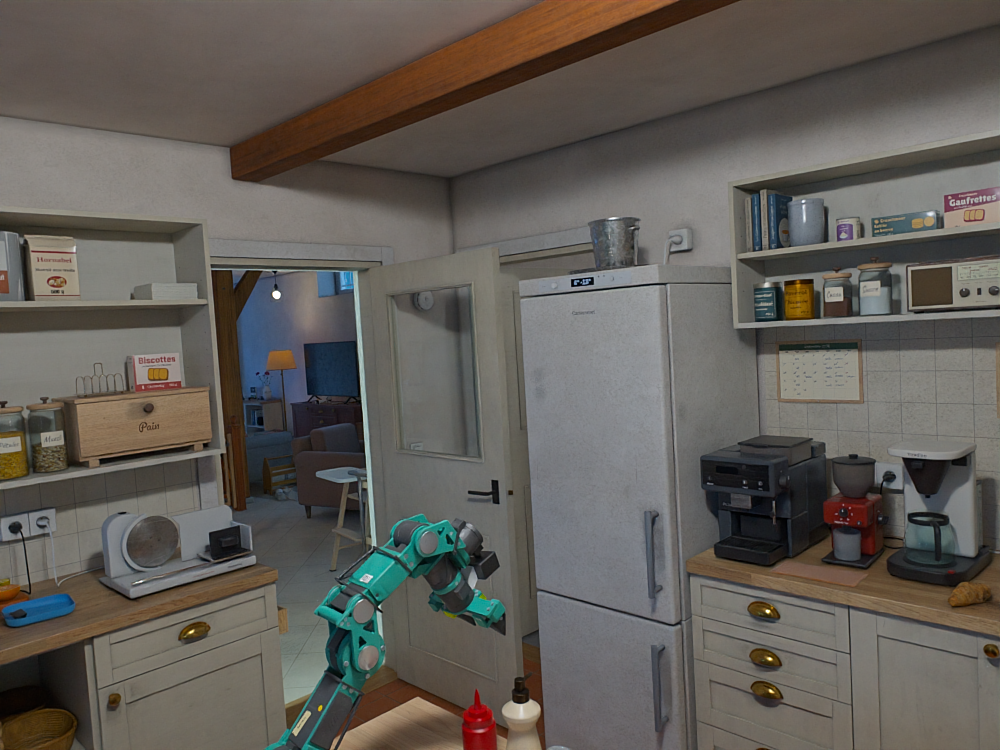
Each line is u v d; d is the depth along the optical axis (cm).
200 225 272.8
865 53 240.8
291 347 1125.2
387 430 358.2
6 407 236.4
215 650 243.7
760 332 281.9
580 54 190.7
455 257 314.6
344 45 209.0
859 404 258.9
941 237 224.6
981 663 186.2
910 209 241.1
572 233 339.2
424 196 383.1
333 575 538.3
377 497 376.7
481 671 324.8
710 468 240.4
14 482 230.0
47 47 198.5
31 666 256.7
